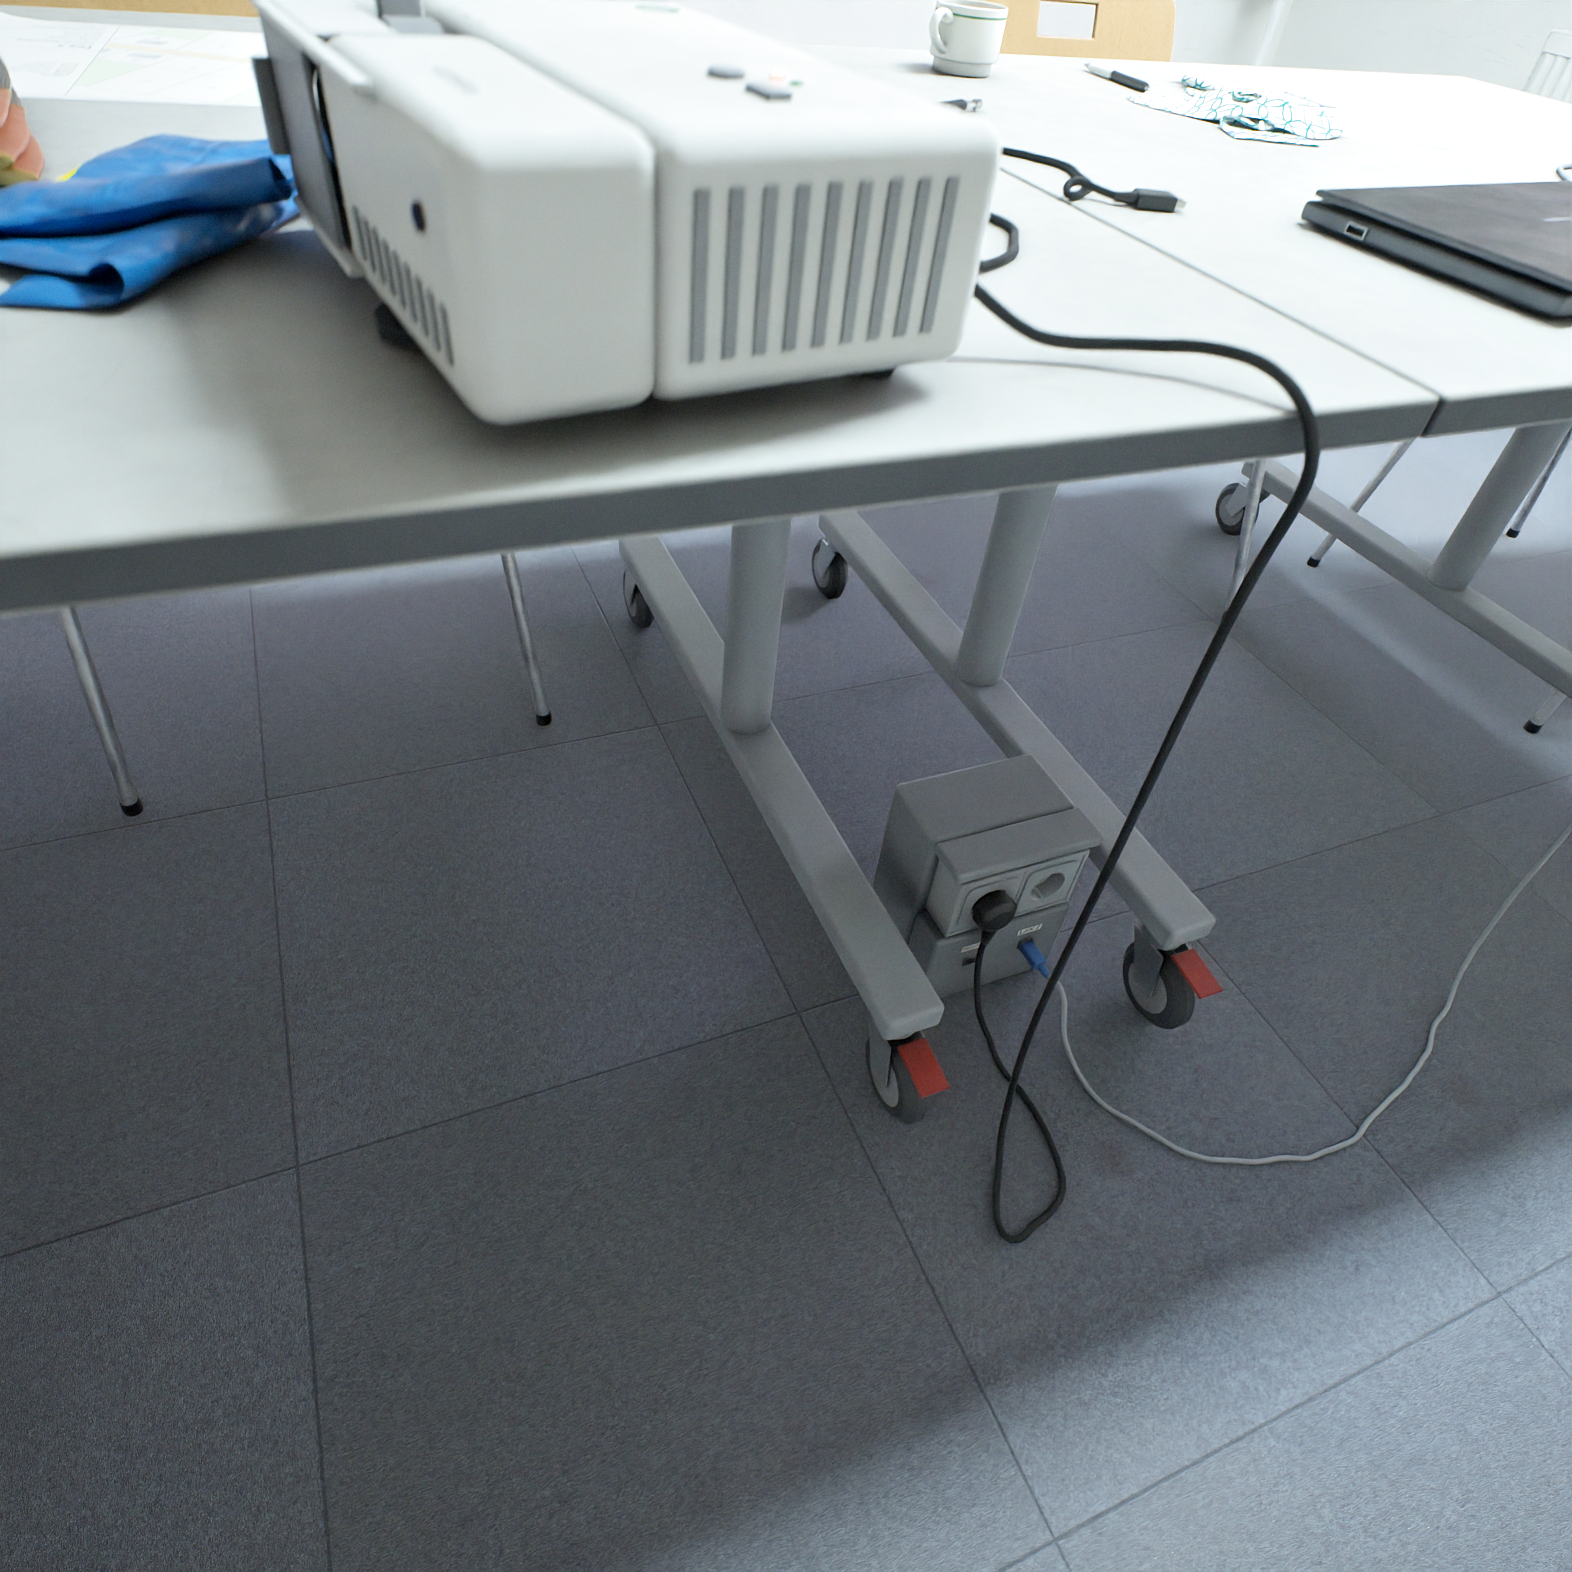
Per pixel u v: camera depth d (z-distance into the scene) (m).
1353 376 0.540
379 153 0.372
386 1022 1.037
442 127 0.320
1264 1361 0.878
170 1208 0.885
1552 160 1.093
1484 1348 0.903
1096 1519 0.783
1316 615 1.793
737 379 0.410
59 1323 0.813
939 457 0.430
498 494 0.366
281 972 1.068
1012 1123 1.020
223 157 0.591
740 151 0.353
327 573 0.359
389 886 1.164
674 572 1.414
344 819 1.232
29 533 0.321
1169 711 1.547
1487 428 0.564
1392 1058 1.121
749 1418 0.810
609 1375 0.823
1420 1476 0.825
